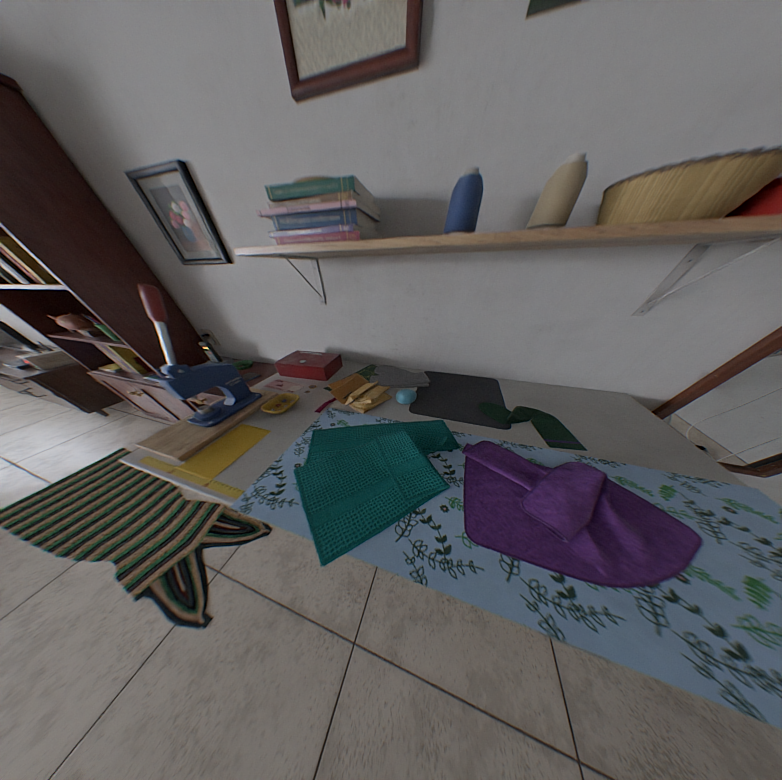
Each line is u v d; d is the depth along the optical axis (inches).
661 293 18.28
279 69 16.05
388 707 20.88
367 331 30.54
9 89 21.40
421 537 11.92
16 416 65.23
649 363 22.54
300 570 30.57
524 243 14.21
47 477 45.29
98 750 19.18
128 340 33.68
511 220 18.04
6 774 18.31
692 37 11.15
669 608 9.31
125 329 33.08
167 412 52.35
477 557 11.05
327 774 18.13
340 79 15.08
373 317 28.64
